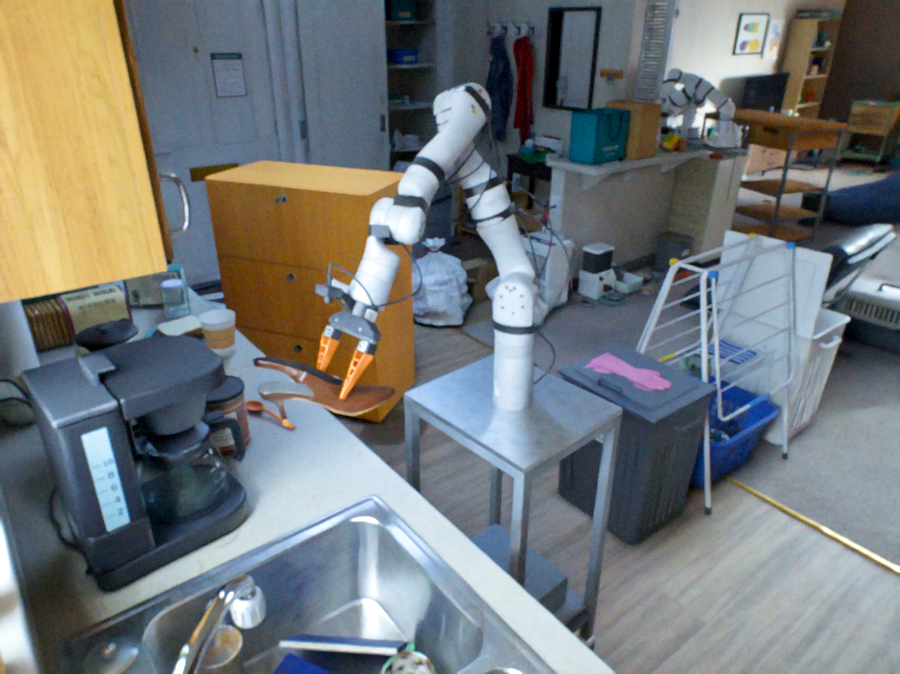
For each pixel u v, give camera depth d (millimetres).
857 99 8761
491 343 3855
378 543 1172
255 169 3006
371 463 1317
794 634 2045
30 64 825
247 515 1179
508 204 1413
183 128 4148
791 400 2834
